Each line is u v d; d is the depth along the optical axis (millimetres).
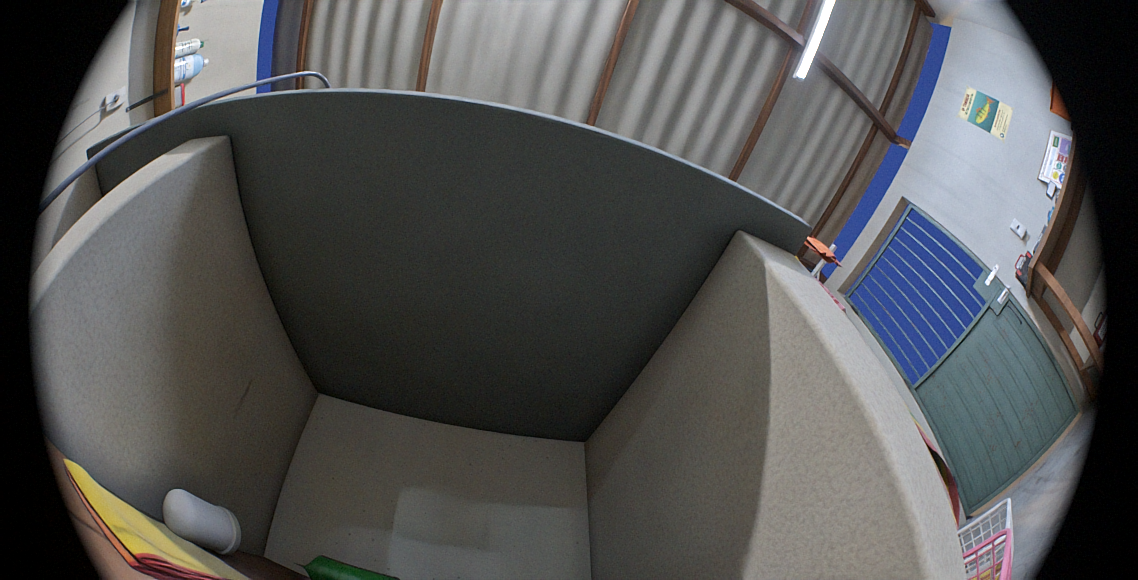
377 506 416
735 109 1621
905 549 69
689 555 243
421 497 458
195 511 112
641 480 377
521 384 478
